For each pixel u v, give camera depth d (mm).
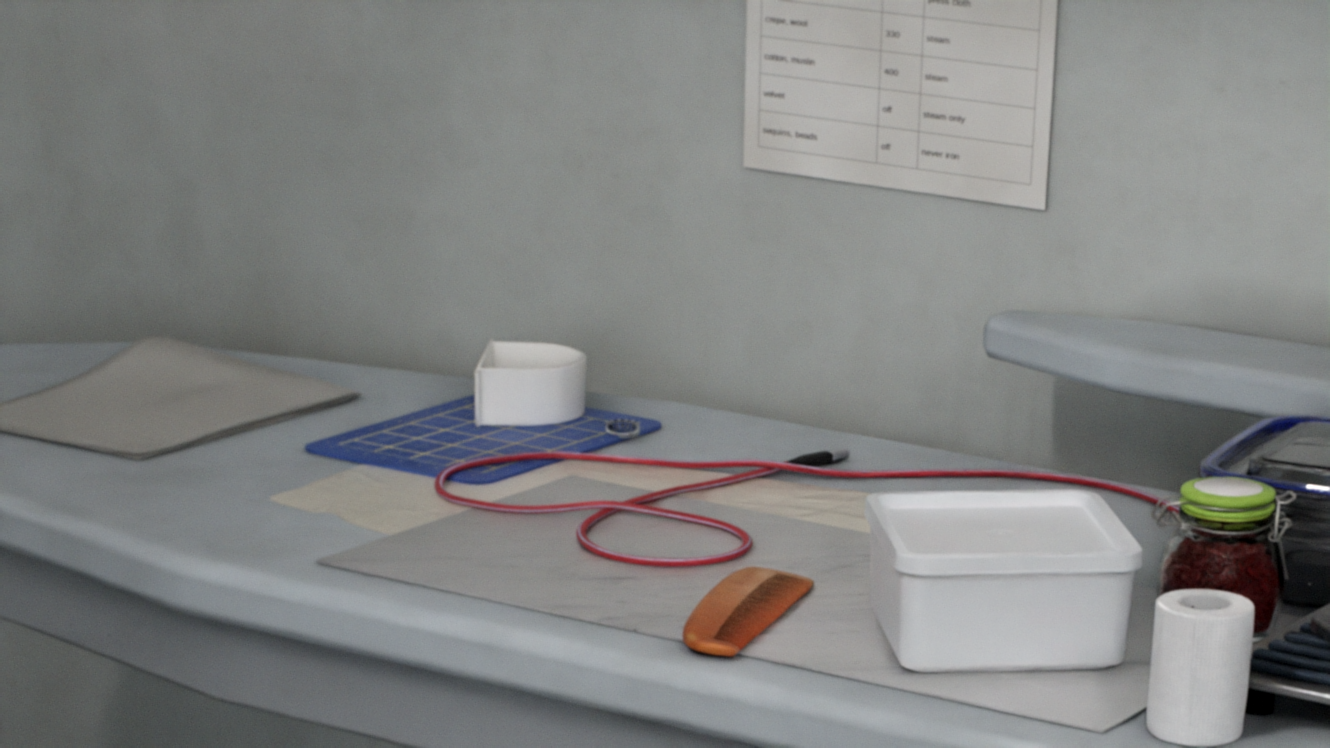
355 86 2326
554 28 2230
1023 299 2132
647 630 1701
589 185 2261
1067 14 2046
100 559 1833
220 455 1981
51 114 2469
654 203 2241
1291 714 1627
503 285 2326
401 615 1728
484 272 2329
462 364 2368
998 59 2077
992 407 2171
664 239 2247
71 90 2452
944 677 1651
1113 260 2091
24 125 2486
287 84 2354
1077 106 2065
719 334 2253
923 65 2104
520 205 2294
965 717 1603
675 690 1655
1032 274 2122
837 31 2125
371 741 2539
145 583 1812
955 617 1638
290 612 1761
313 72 2339
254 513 1872
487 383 2047
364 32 2306
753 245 2215
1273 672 1608
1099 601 1648
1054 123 2077
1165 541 1895
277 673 1806
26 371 2148
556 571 1788
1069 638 1655
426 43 2284
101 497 1889
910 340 2183
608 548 1831
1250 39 1995
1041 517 1714
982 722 1598
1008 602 1640
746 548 1829
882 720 1605
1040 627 1649
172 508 1875
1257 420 2082
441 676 1751
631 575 1787
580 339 2310
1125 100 2048
